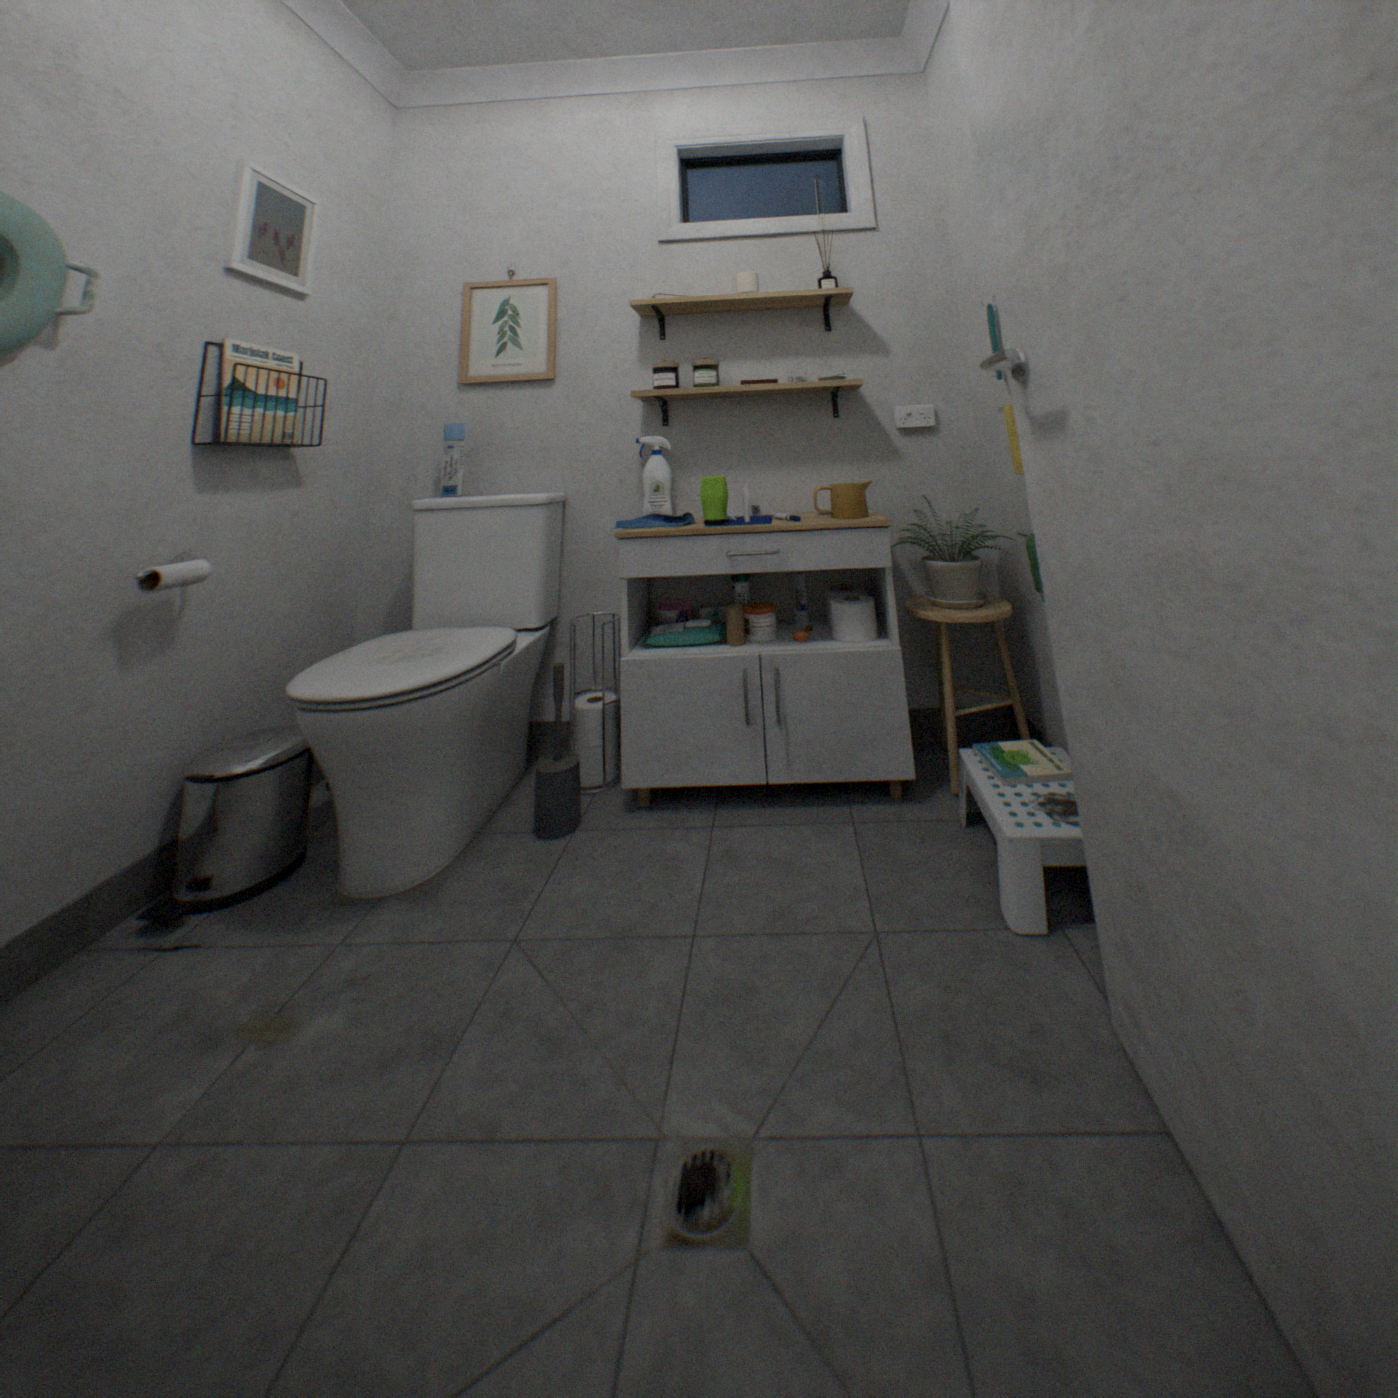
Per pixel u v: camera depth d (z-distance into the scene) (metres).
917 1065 0.759
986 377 1.658
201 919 1.077
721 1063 0.773
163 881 1.155
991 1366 0.506
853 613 1.446
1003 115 0.912
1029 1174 0.639
